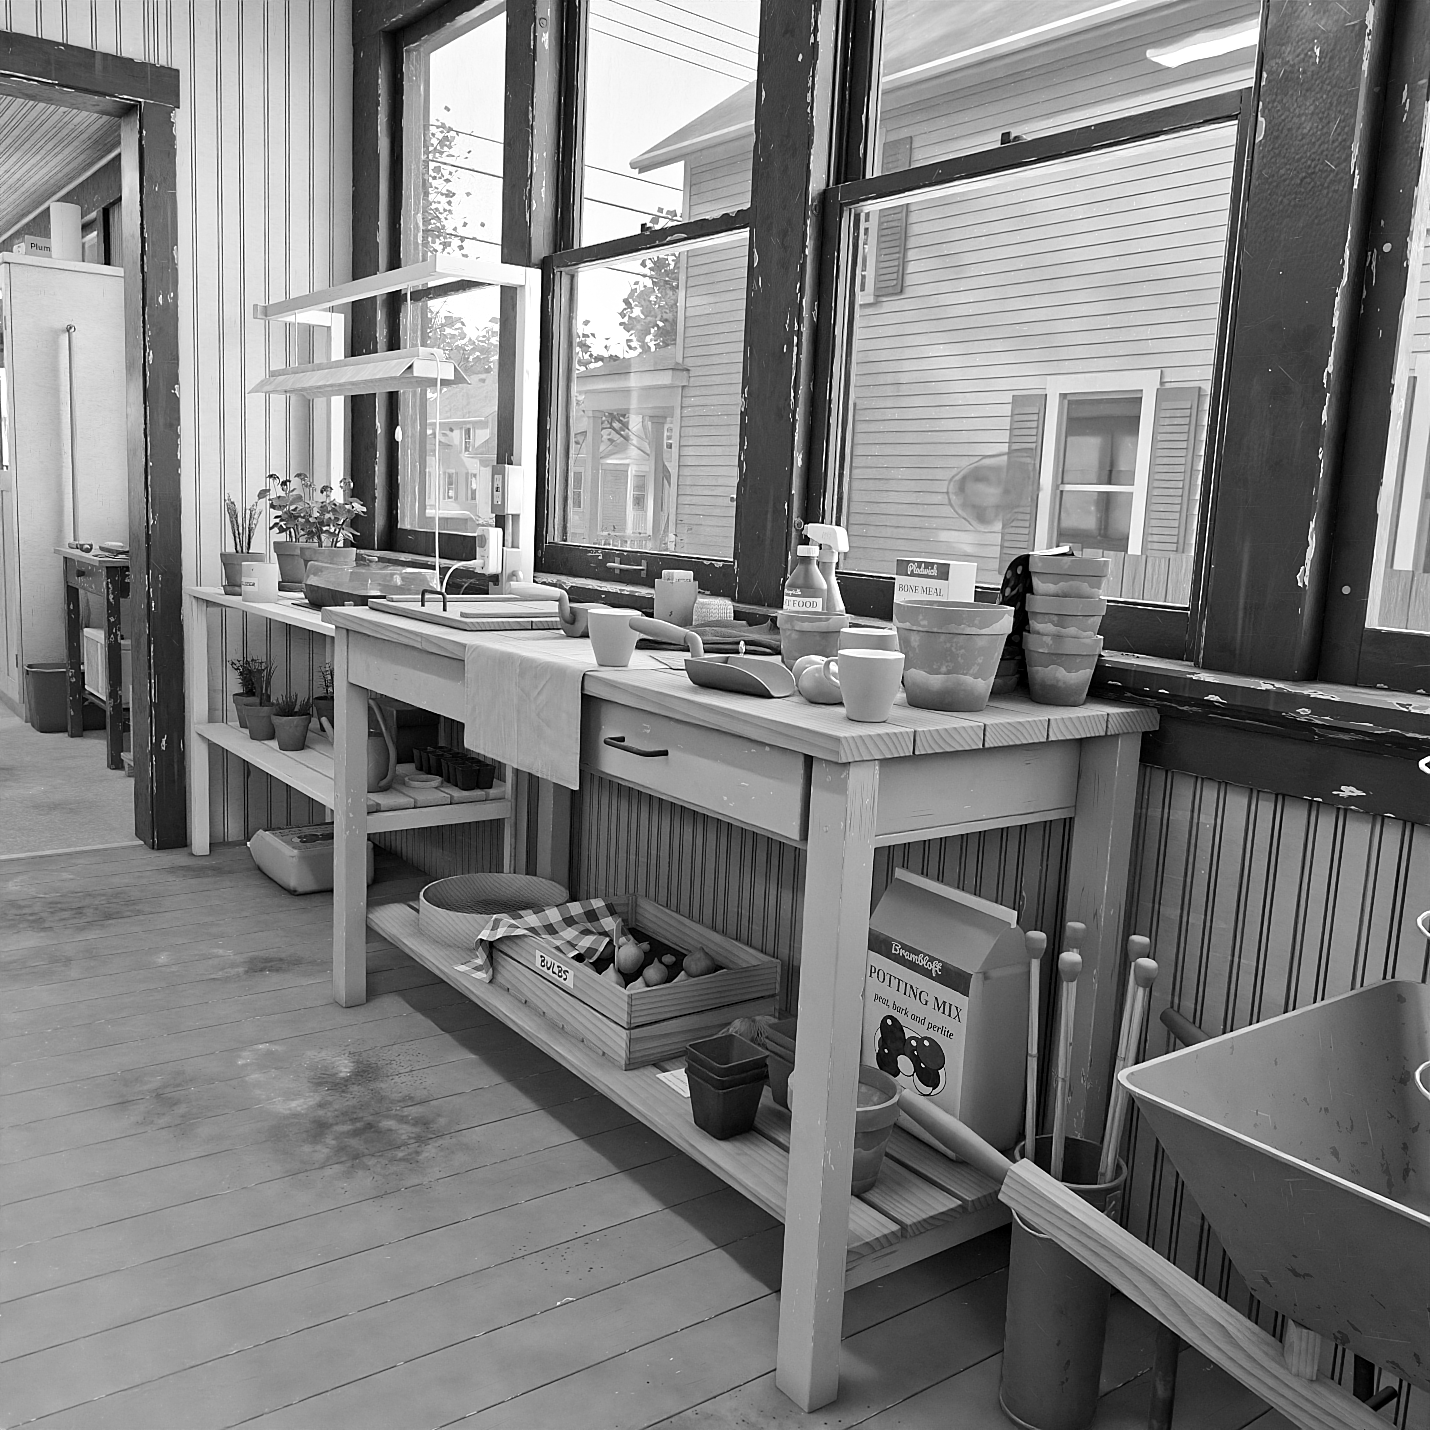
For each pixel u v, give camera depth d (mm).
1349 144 1614
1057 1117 1564
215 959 3119
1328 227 1641
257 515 3701
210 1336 1747
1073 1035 1912
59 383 5816
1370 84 1606
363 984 2884
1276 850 1743
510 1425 1607
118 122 5801
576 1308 1845
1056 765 1851
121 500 6037
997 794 1786
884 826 1667
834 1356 1664
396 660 2553
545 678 2019
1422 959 1597
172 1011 2806
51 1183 2105
